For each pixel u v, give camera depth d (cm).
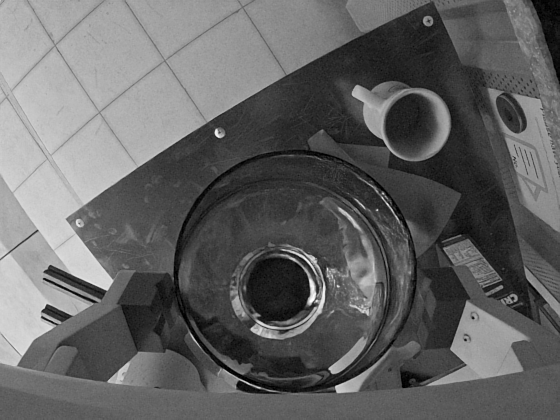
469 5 42.1
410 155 43.8
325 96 52.4
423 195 57.8
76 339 7.7
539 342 6.7
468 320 8.5
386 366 40.6
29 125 129.0
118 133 130.5
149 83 123.3
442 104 40.8
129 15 113.7
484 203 58.3
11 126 129.1
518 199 61.8
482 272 49.9
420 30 48.1
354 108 53.0
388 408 5.1
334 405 5.3
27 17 112.2
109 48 118.2
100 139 131.5
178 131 130.1
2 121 128.2
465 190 57.5
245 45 118.1
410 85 51.3
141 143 132.0
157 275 10.0
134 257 63.8
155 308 9.2
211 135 55.1
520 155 52.1
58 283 63.2
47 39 116.0
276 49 118.5
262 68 121.1
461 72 50.1
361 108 53.0
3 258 154.7
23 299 164.1
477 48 52.0
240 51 118.9
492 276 48.3
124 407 5.2
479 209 58.7
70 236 148.2
